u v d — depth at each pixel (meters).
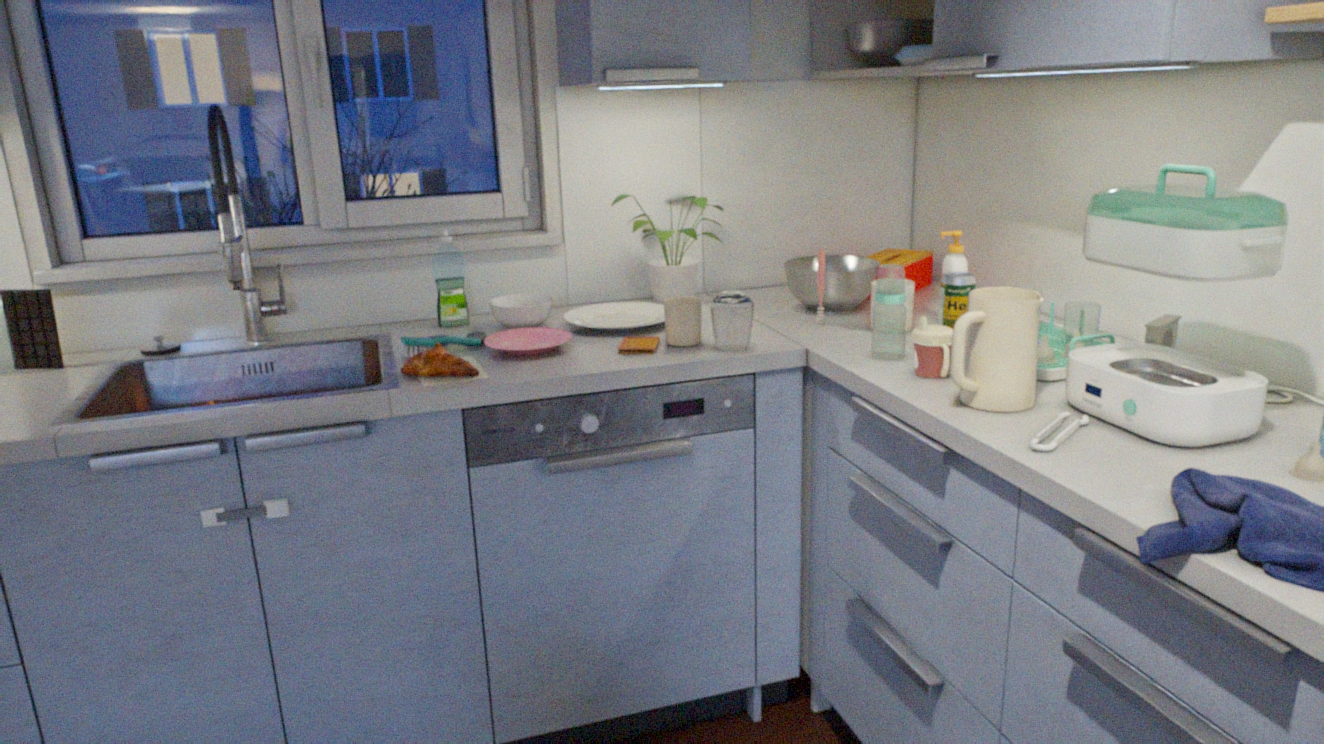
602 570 1.971
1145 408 1.382
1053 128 2.094
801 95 2.478
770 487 2.044
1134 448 1.374
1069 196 2.071
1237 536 1.102
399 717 1.917
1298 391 1.559
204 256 2.164
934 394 1.642
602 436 1.891
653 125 2.379
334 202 2.242
